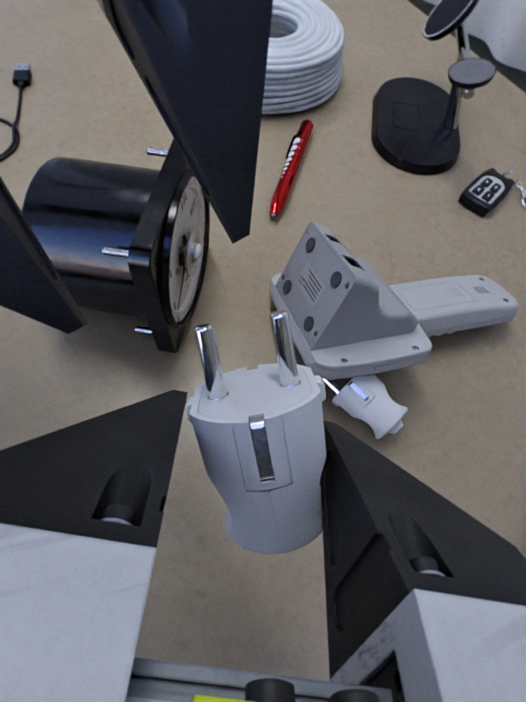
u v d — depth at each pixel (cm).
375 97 50.2
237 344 34.9
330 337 29.3
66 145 43.4
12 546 6.2
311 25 46.9
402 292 35.3
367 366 29.2
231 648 25.7
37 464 8.1
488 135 49.8
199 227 34.9
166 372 33.3
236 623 26.3
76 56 49.9
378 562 8.7
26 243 9.9
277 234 40.5
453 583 7.8
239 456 10.5
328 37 46.2
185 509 29.0
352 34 57.0
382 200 43.7
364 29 57.8
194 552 27.9
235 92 9.6
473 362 36.0
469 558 8.7
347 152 46.5
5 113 44.7
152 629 25.8
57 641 5.5
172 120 10.1
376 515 9.3
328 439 12.8
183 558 27.7
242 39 9.2
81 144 43.6
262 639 26.1
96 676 5.3
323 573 28.0
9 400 31.3
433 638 6.7
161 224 25.5
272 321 11.2
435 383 34.9
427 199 44.3
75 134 44.2
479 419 33.8
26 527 6.4
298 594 27.3
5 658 5.2
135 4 8.4
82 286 28.7
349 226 41.7
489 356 36.4
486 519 30.4
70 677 5.2
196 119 9.6
